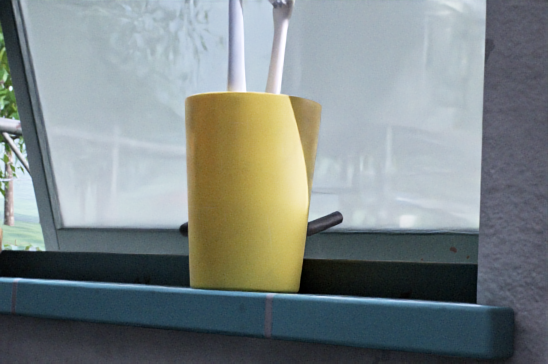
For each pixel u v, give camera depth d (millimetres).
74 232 996
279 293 541
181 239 910
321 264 604
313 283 606
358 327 495
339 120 789
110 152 952
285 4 644
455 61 719
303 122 575
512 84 481
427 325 472
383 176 775
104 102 942
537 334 463
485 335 454
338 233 804
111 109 939
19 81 998
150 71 899
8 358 693
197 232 575
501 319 459
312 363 538
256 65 826
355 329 496
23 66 990
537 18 476
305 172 579
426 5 723
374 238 784
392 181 772
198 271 574
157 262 687
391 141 765
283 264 570
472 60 711
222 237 565
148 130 916
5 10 987
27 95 995
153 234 930
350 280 590
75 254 738
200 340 588
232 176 563
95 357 641
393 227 780
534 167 471
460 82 720
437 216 754
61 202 1010
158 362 607
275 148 565
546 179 467
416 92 743
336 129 792
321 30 781
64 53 961
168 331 604
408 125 753
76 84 960
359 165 787
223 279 564
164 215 927
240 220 563
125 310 595
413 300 508
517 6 483
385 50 751
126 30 906
